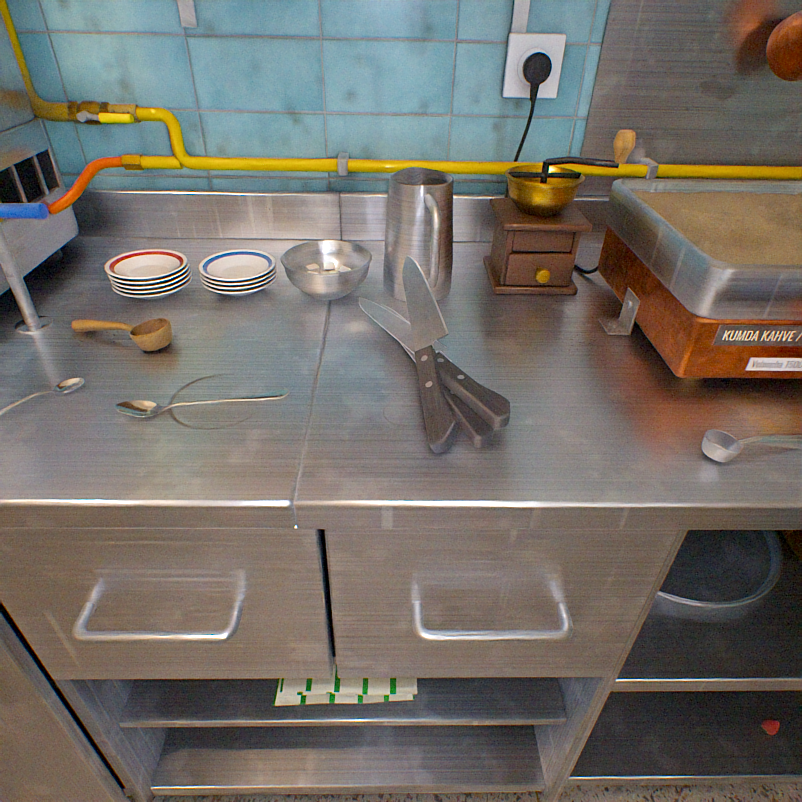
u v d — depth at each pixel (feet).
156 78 2.822
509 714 2.829
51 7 2.643
